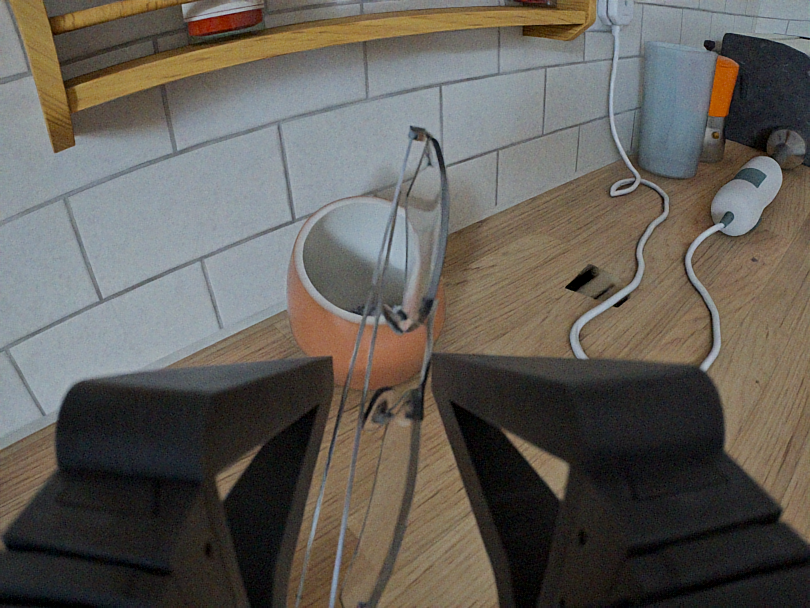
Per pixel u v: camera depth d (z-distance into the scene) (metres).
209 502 0.050
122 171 0.273
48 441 0.278
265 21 0.290
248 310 0.377
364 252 0.351
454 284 0.409
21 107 0.216
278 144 0.337
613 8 0.471
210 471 0.051
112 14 0.177
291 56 0.314
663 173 0.605
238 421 0.060
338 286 0.361
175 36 0.258
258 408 0.068
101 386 0.053
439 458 0.268
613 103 0.595
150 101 0.267
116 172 0.271
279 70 0.313
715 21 0.728
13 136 0.219
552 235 0.471
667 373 0.056
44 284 0.264
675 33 0.642
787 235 0.459
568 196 0.546
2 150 0.218
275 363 0.096
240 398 0.061
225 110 0.301
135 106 0.262
